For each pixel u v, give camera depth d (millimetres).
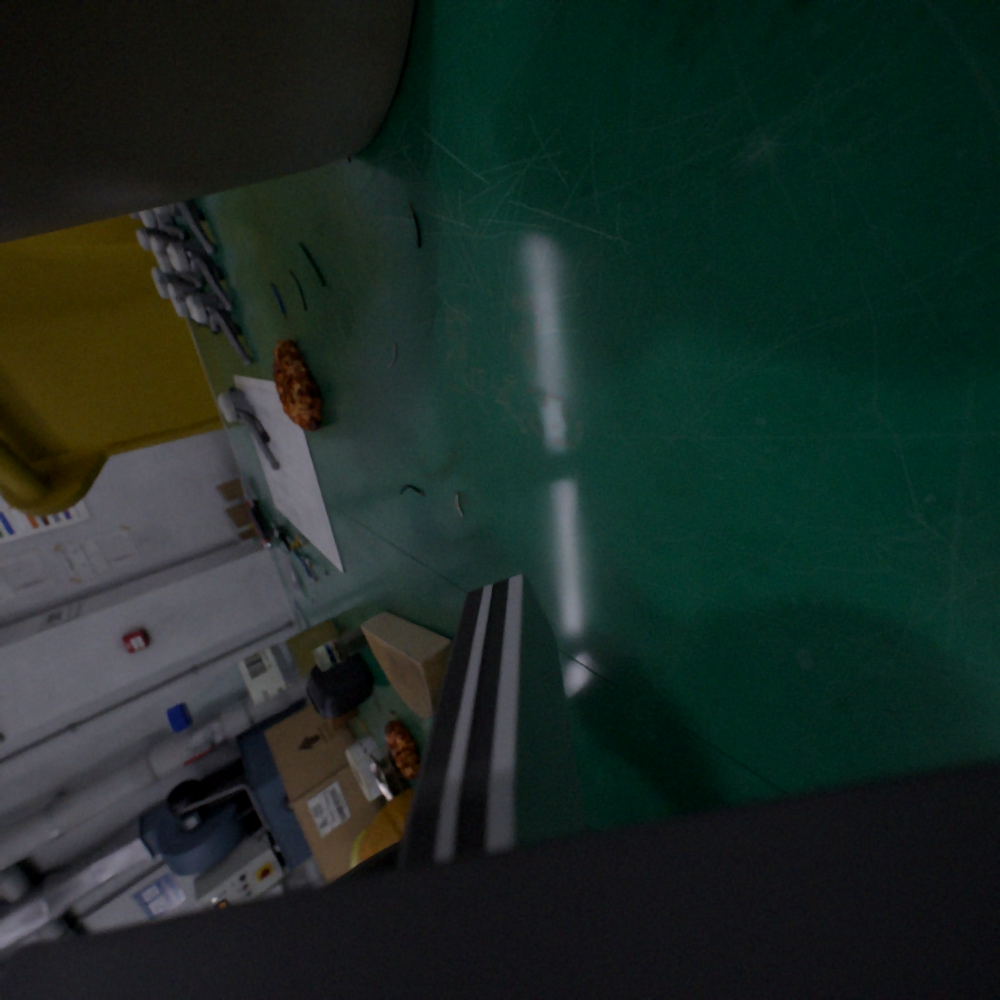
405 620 387
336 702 552
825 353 96
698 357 118
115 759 2660
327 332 315
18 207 130
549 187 136
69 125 116
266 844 2720
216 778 2759
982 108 71
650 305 124
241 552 2674
